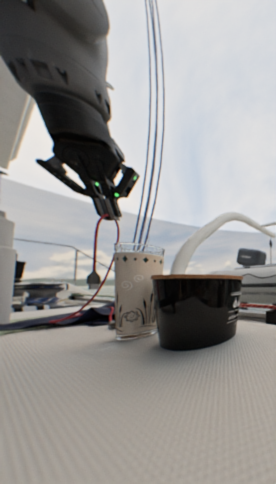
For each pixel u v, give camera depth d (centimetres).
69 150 24.5
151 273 26.3
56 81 20.9
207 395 11.8
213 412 10.3
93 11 20.7
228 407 10.7
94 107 24.7
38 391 12.6
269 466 7.2
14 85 81.0
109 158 26.5
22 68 19.7
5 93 84.3
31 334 27.7
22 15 18.4
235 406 10.7
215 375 14.4
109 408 10.7
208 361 17.1
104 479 6.8
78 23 20.1
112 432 9.0
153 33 97.0
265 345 21.3
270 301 148.3
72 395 12.0
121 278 24.1
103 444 8.3
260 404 10.9
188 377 14.2
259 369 15.4
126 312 24.1
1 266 30.3
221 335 21.8
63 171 25.2
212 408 10.6
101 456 7.7
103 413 10.3
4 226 30.9
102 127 25.3
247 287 150.5
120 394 12.1
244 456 7.6
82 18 20.1
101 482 6.7
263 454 7.7
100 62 24.4
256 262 222.8
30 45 19.1
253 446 8.1
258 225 189.0
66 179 24.9
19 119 97.5
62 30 20.3
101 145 25.8
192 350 20.0
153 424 9.4
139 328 24.9
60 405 11.0
